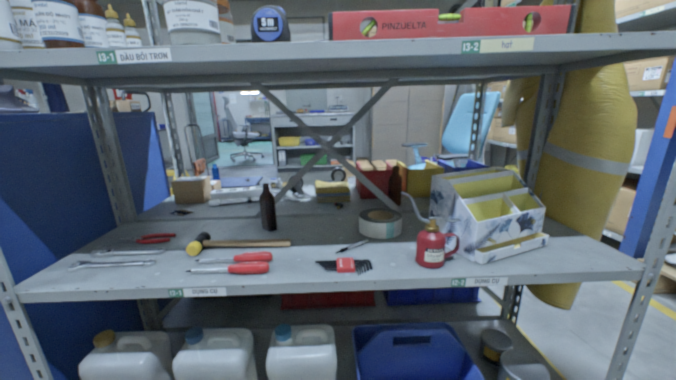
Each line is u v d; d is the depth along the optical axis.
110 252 0.789
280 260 0.742
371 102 0.934
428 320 1.218
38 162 0.775
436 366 0.914
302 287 0.650
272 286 0.648
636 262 0.684
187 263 0.742
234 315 1.262
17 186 0.720
